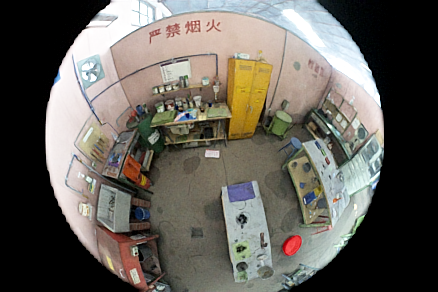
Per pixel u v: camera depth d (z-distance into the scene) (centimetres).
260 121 178.2
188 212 116.8
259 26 68.2
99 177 58.9
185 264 49.9
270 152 185.6
